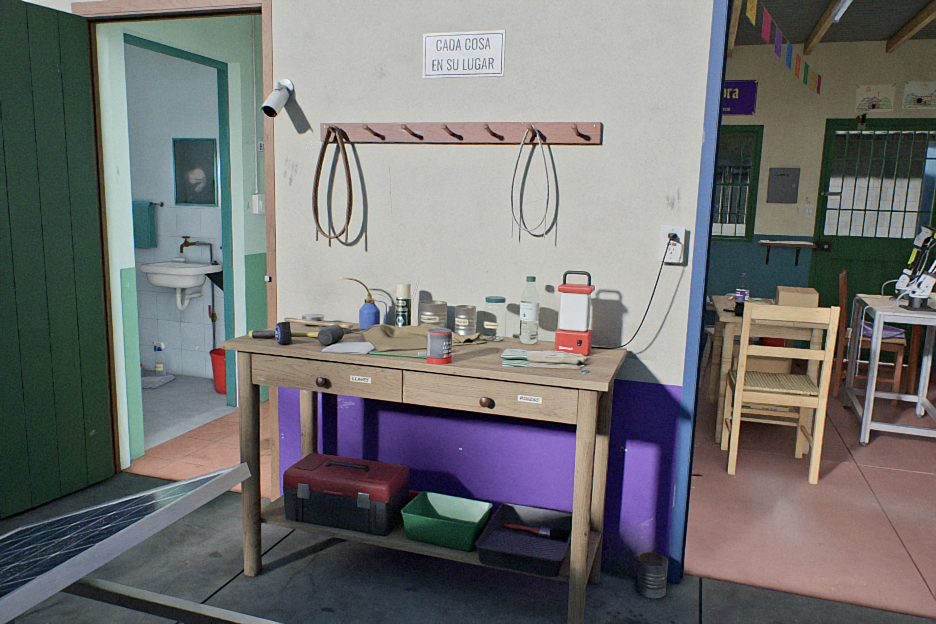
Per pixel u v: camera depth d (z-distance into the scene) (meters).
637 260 2.364
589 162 2.365
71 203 2.908
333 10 2.566
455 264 2.566
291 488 2.416
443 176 2.530
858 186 11.513
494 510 2.662
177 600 1.433
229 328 4.274
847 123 5.915
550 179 2.413
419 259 2.607
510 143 2.438
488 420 2.615
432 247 2.584
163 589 2.355
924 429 3.866
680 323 2.351
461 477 2.684
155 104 4.760
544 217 2.377
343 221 2.680
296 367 2.267
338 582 2.429
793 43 5.952
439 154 2.523
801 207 6.121
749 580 2.522
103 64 3.056
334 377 2.229
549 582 2.469
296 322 2.522
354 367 2.201
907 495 3.315
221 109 4.078
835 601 2.409
